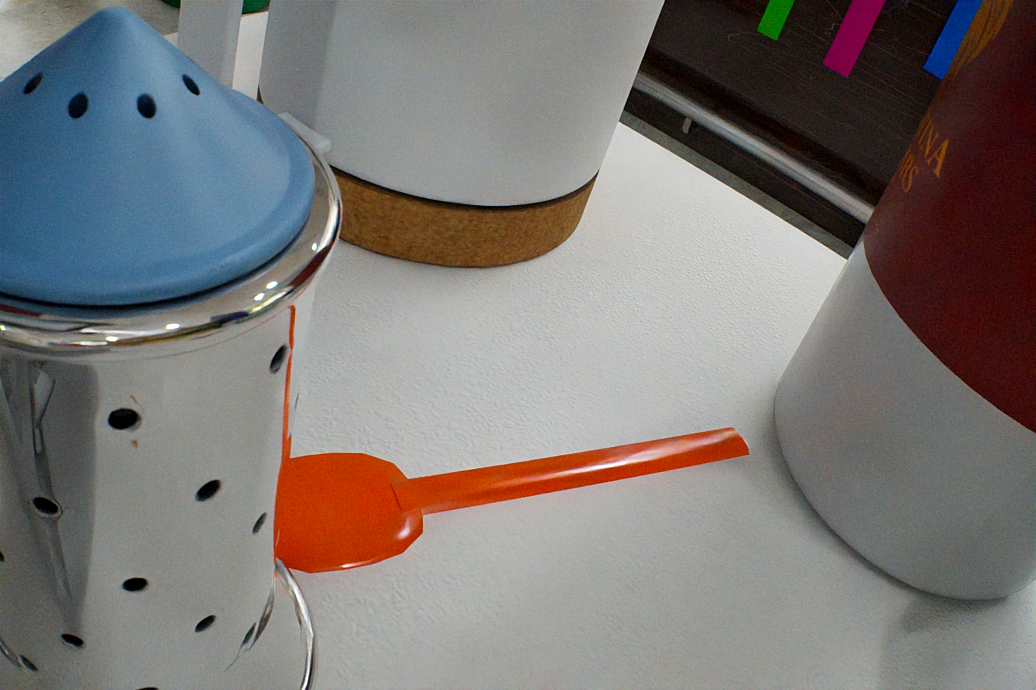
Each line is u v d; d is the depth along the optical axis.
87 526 0.069
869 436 0.158
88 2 1.853
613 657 0.139
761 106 1.731
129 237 0.058
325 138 0.184
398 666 0.128
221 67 0.147
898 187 0.155
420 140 0.179
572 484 0.161
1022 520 0.147
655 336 0.205
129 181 0.058
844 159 1.679
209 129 0.063
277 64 0.187
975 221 0.133
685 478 0.173
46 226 0.056
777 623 0.153
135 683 0.089
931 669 0.153
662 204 0.252
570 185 0.203
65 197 0.056
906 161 0.155
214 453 0.070
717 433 0.182
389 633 0.131
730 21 1.688
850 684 0.147
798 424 0.177
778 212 1.818
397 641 0.131
